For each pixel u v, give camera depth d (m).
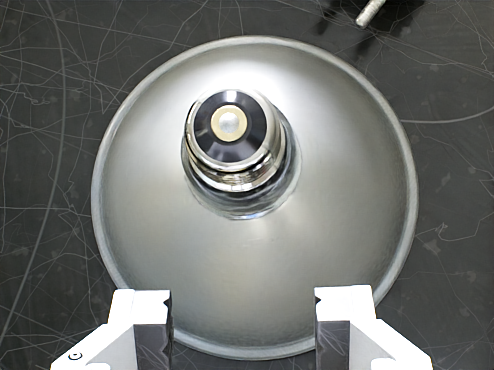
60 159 0.406
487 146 0.397
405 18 0.408
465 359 0.385
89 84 0.411
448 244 0.392
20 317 0.397
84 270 0.399
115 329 0.262
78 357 0.251
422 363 0.246
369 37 0.407
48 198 0.404
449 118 0.400
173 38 0.412
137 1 0.415
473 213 0.394
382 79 0.404
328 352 0.269
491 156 0.397
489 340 0.385
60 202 0.403
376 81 0.404
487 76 0.402
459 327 0.387
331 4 0.410
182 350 0.391
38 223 0.403
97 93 0.410
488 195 0.394
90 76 0.411
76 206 0.403
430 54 0.405
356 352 0.265
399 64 0.405
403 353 0.249
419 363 0.246
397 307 0.389
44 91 0.411
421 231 0.394
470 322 0.387
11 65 0.414
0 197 0.405
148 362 0.271
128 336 0.263
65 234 0.401
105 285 0.397
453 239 0.392
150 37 0.412
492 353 0.385
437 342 0.386
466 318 0.387
